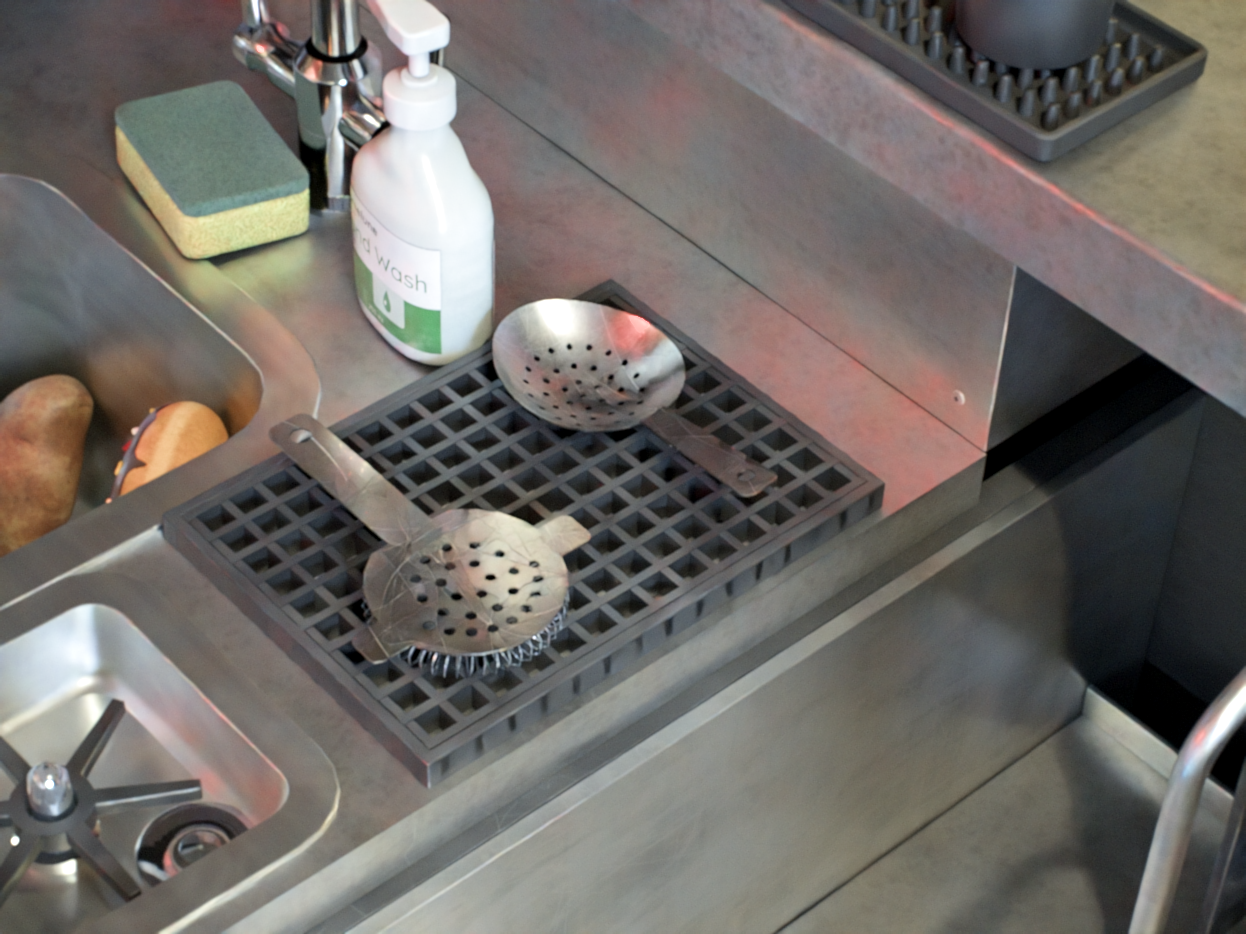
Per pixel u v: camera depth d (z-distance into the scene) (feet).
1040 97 3.480
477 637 3.482
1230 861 3.539
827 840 4.133
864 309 4.003
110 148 4.405
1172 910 4.239
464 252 3.891
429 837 3.460
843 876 4.245
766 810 3.936
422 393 3.915
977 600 4.034
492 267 3.972
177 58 4.598
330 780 3.424
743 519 3.745
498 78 4.494
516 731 3.496
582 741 3.591
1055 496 4.023
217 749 3.549
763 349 4.087
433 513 3.733
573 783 3.578
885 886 4.255
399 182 3.864
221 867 3.316
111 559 3.714
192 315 4.105
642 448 3.877
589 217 4.312
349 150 4.222
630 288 4.184
